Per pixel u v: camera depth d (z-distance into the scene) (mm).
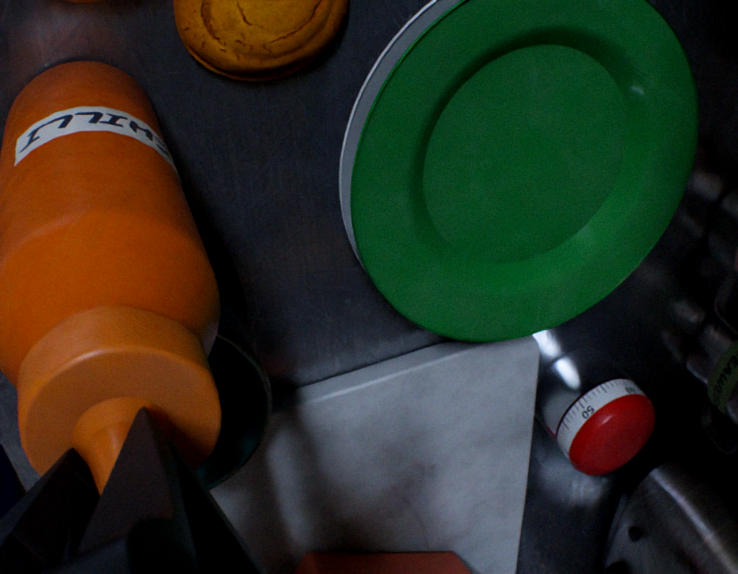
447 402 437
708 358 497
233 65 284
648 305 472
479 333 388
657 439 574
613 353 488
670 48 323
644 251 395
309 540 471
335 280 379
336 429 420
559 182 365
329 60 311
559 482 556
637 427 437
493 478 498
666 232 439
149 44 281
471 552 545
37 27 261
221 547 124
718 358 489
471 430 460
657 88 337
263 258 358
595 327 466
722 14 357
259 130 319
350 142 317
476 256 374
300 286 374
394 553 503
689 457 561
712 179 427
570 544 623
